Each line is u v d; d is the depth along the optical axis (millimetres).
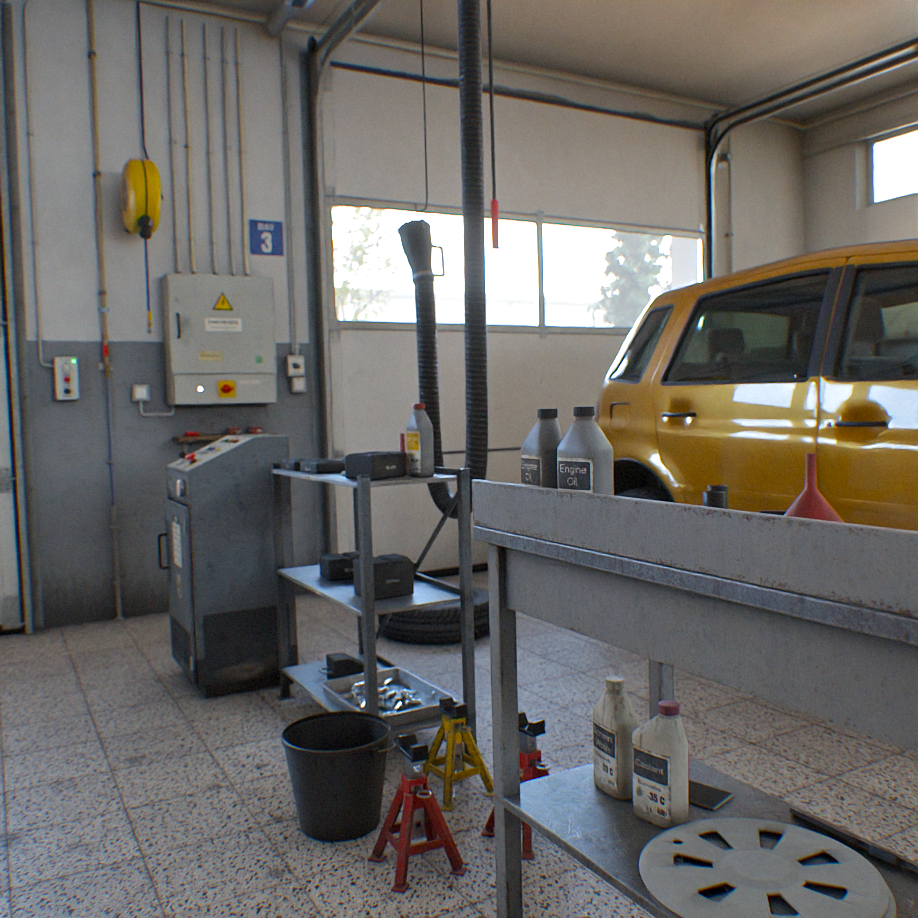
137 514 4686
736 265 6770
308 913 1865
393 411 5331
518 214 5714
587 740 2794
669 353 3751
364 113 5161
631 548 1288
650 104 6292
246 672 3363
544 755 2685
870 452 2826
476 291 2986
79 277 4497
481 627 4047
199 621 3268
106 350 4511
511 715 1699
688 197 6423
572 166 5906
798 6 4971
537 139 5760
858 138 6598
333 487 5117
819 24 5219
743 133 6755
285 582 3425
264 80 4923
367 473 2596
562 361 5928
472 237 2972
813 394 3043
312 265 5102
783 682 1093
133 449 4662
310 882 1990
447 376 5503
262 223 4950
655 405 3762
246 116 4882
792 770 2513
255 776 2586
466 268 2993
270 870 2047
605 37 5353
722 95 6432
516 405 5762
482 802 2376
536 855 2084
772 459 3185
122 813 2360
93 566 4587
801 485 3076
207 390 4678
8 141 4306
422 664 3682
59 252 4446
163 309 4686
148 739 2903
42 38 4362
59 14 4395
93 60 4433
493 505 1633
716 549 1137
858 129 6625
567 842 1516
